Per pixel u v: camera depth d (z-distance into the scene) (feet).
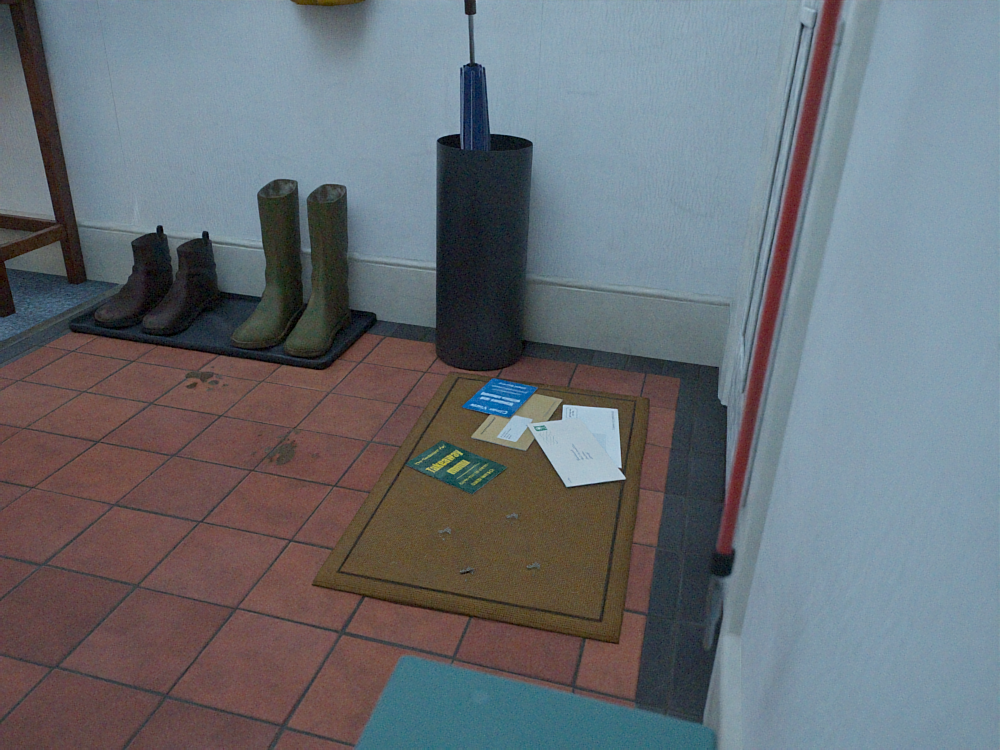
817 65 1.420
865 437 1.476
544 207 6.051
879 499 1.321
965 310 1.048
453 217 5.514
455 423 5.192
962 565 0.932
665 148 5.652
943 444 1.055
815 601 1.700
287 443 4.962
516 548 4.080
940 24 1.398
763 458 2.574
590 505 4.433
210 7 6.098
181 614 3.638
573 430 5.130
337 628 3.589
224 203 6.755
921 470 1.128
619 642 3.567
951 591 0.954
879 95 1.833
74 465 4.681
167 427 5.092
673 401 5.620
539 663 3.441
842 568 1.505
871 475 1.394
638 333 6.206
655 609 3.759
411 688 1.901
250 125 6.404
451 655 3.474
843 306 1.872
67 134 6.879
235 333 6.086
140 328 6.410
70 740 3.043
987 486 0.894
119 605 3.686
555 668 3.419
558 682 3.360
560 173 5.915
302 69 6.106
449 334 5.906
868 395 1.501
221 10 6.085
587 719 1.839
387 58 5.904
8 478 4.541
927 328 1.199
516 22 5.571
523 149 5.374
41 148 6.755
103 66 6.531
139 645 3.468
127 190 6.952
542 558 4.018
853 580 1.412
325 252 6.132
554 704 1.873
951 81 1.276
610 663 3.457
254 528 4.205
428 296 6.549
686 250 5.905
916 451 1.164
